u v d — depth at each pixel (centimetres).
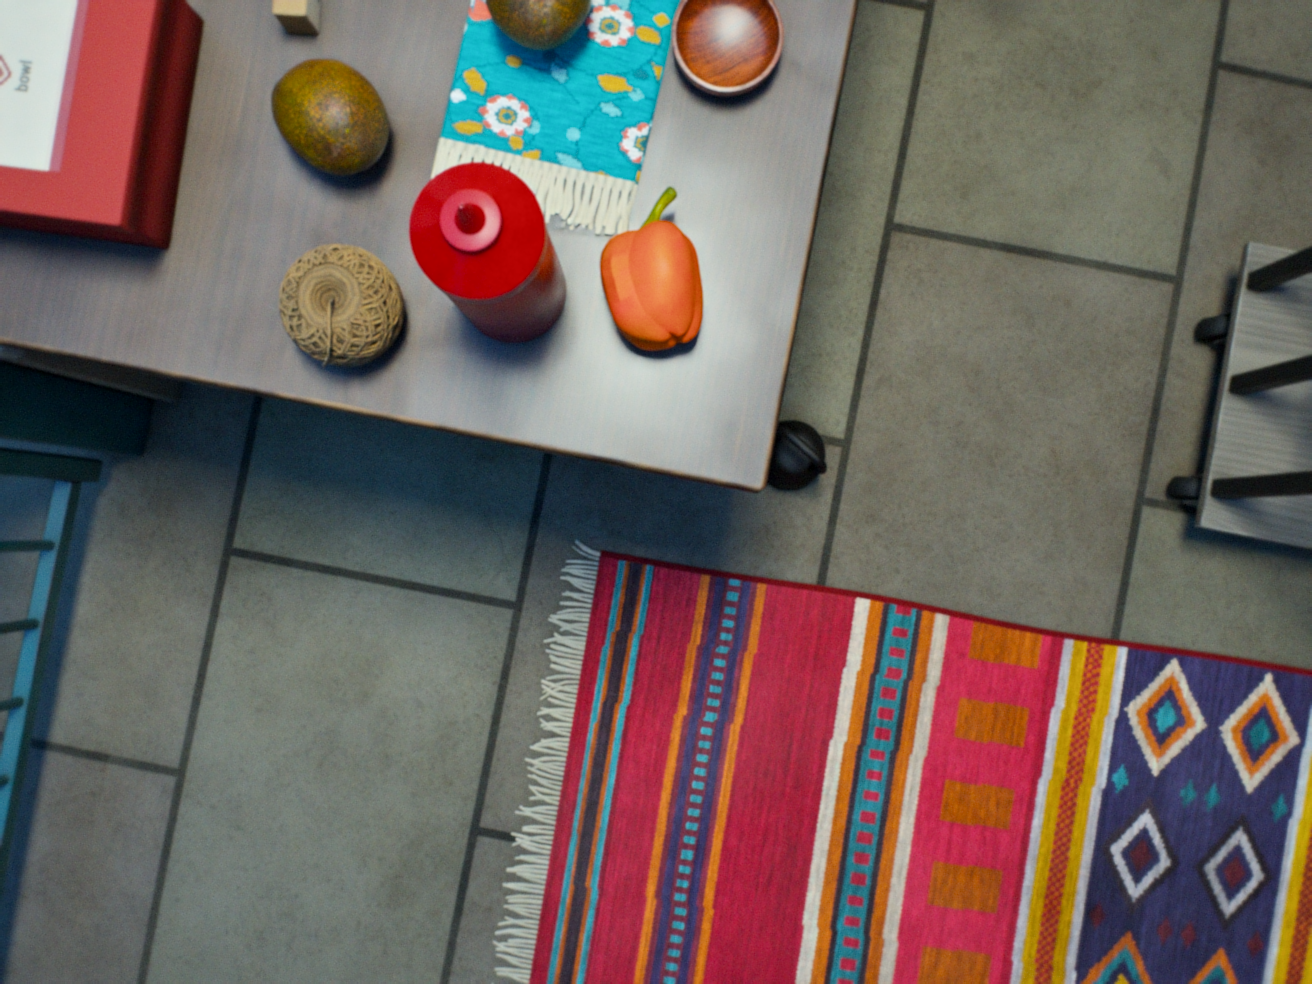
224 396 170.7
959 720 168.6
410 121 92.1
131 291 91.7
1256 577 169.7
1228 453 156.9
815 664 168.9
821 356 170.8
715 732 168.6
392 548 170.0
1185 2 172.4
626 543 169.9
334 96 84.4
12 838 168.7
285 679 169.4
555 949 167.6
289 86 85.6
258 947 168.1
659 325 85.2
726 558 169.9
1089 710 168.6
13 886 168.4
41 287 91.7
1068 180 171.6
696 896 167.8
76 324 91.6
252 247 91.8
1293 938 167.5
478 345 91.5
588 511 170.1
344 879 168.4
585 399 91.4
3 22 82.8
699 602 169.2
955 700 168.7
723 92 89.4
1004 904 167.7
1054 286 171.1
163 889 168.4
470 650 169.5
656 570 169.3
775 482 165.9
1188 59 172.1
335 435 170.5
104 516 170.1
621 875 167.9
